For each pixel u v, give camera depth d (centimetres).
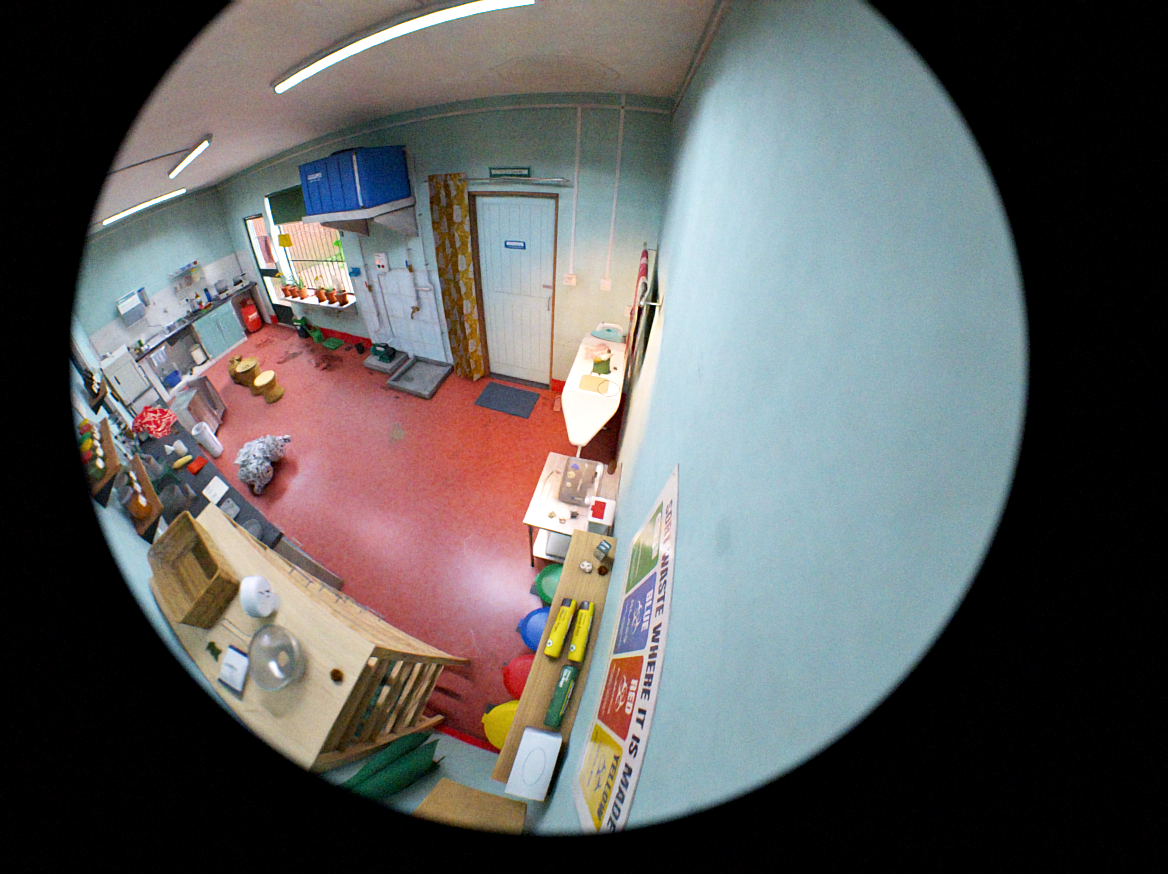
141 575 36.5
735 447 29.6
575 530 105.4
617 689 34.6
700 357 52.6
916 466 7.5
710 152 58.4
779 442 21.0
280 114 113.3
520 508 223.0
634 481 102.6
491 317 312.2
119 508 50.5
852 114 11.7
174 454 128.5
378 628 91.7
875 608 6.7
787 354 22.4
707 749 10.4
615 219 217.3
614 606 67.2
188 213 270.4
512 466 255.0
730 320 39.2
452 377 347.9
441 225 239.3
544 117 185.9
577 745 38.3
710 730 11.7
